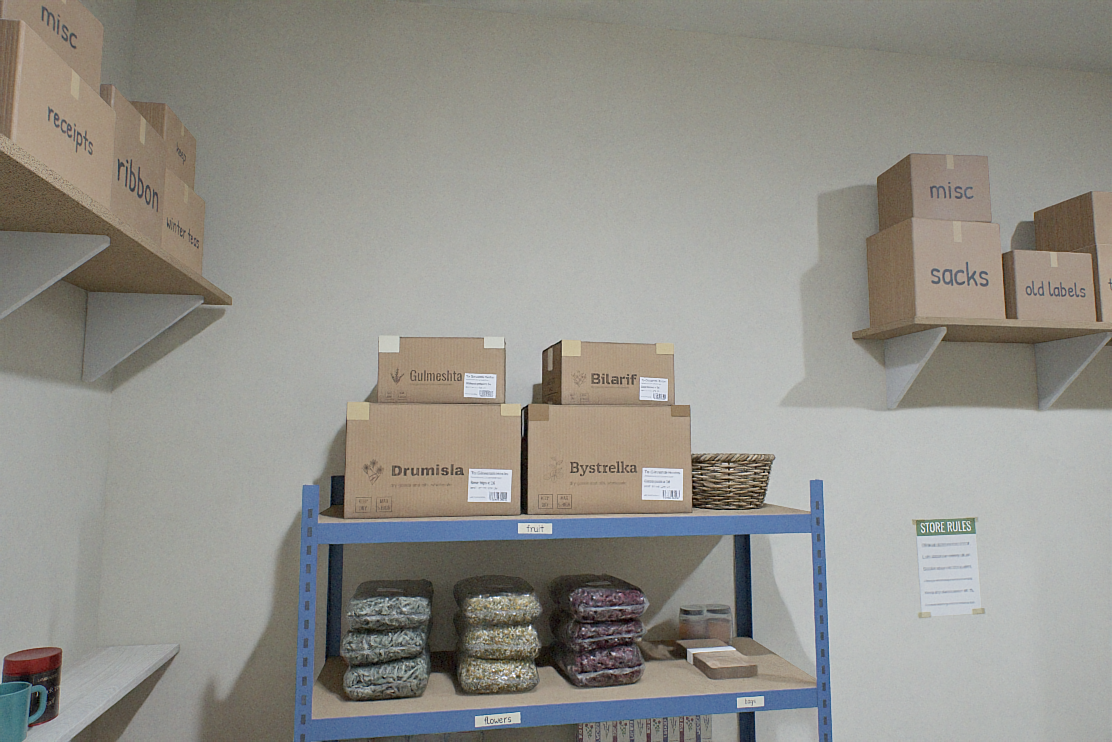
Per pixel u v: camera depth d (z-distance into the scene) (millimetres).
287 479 1921
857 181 2306
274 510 1908
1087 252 2140
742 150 2248
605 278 2129
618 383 1763
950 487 2255
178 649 1826
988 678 2212
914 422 2256
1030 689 2233
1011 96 2440
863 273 2277
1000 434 2304
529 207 2111
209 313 1929
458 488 1626
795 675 1734
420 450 1615
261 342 1945
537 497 1661
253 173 1985
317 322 1975
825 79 2323
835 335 2239
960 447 2275
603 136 2173
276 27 2036
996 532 2267
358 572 1928
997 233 2077
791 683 1676
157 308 1750
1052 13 2164
